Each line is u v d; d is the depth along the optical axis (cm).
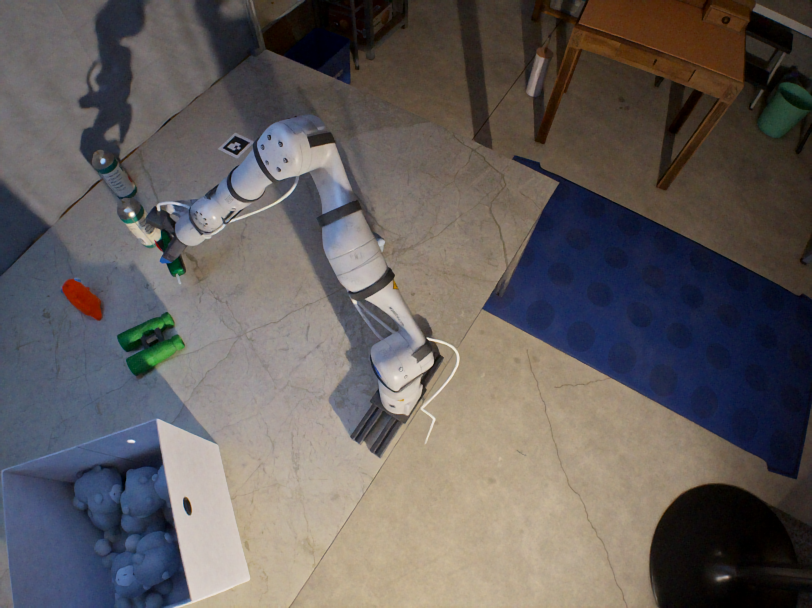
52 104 118.0
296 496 104.1
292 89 164.7
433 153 151.4
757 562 146.1
